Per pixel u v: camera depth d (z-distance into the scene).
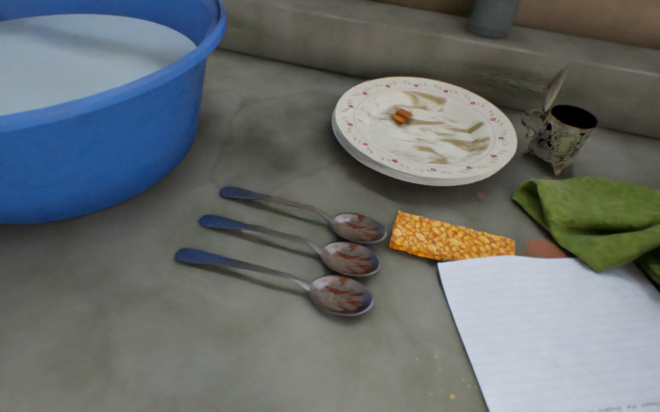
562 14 0.583
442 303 0.339
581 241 0.378
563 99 0.554
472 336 0.316
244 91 0.574
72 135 0.291
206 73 0.606
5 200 0.323
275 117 0.530
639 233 0.354
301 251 0.369
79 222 0.377
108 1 0.508
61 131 0.283
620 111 0.541
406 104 0.544
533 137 0.536
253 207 0.407
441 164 0.431
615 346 0.318
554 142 0.453
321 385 0.283
